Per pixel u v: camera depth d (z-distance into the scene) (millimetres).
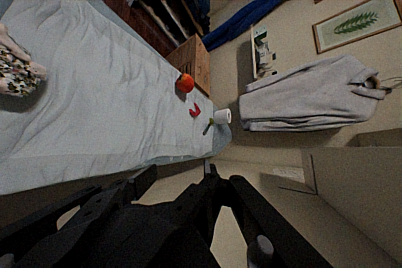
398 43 596
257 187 378
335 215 228
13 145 117
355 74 555
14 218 201
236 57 1197
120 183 76
